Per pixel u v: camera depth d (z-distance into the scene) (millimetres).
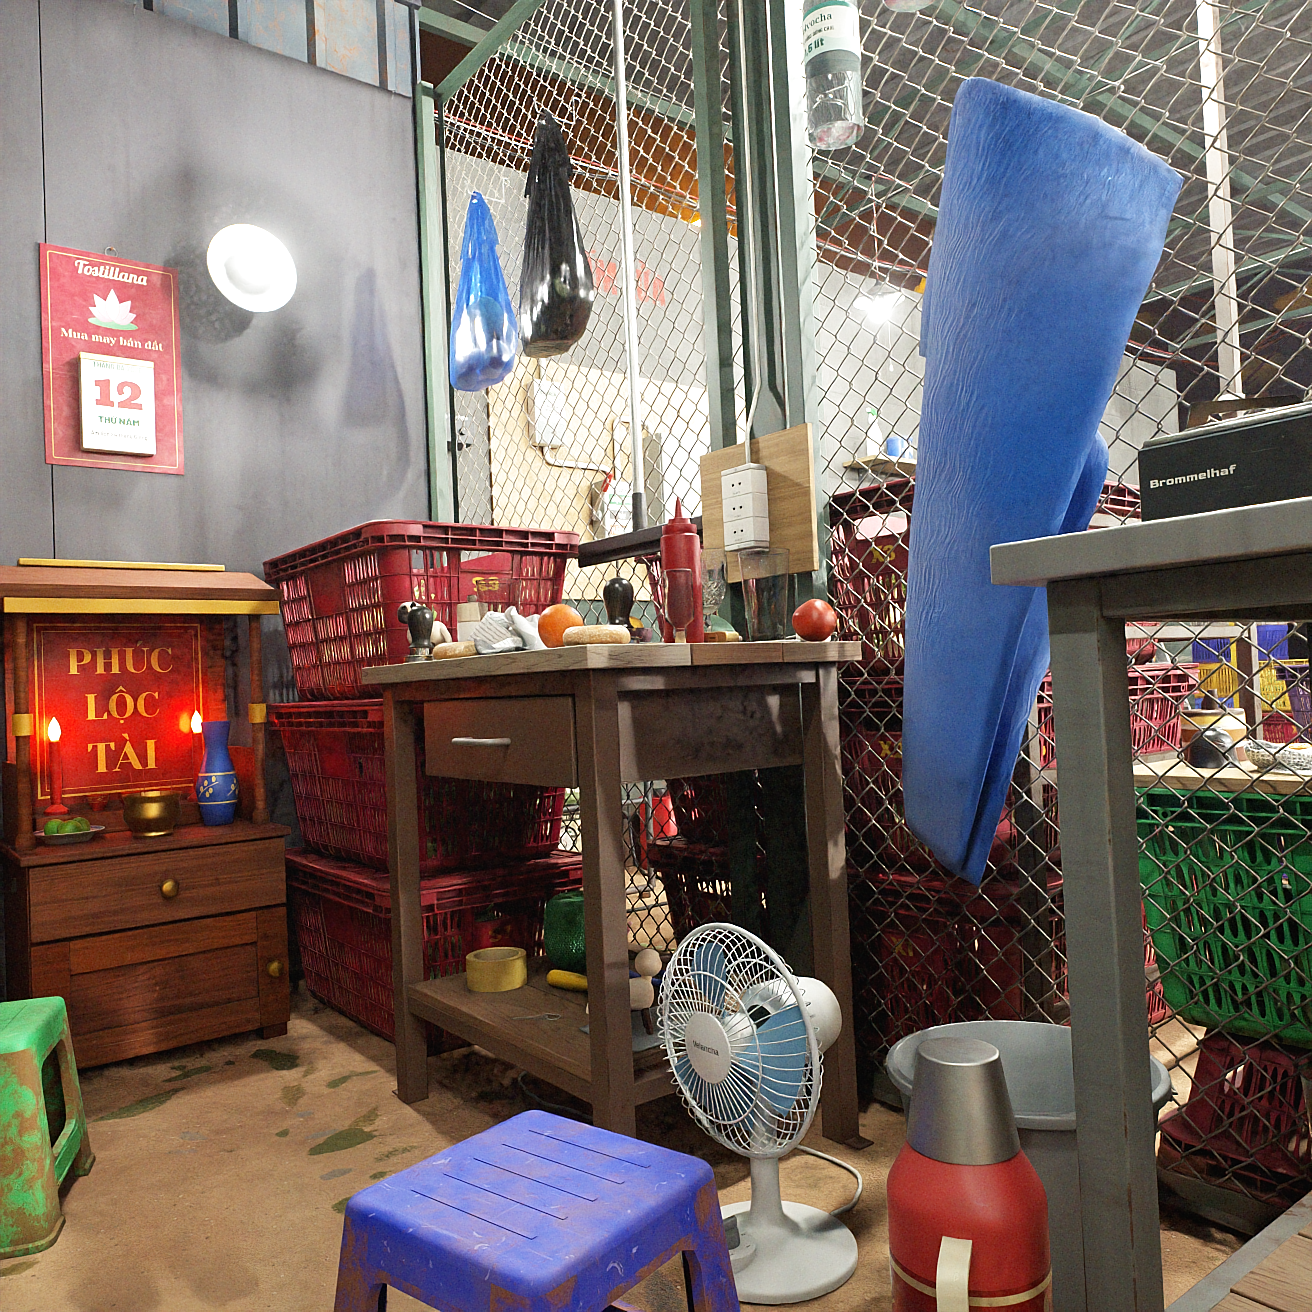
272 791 2511
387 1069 1937
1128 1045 746
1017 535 1242
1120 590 741
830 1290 1169
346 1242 886
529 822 2123
